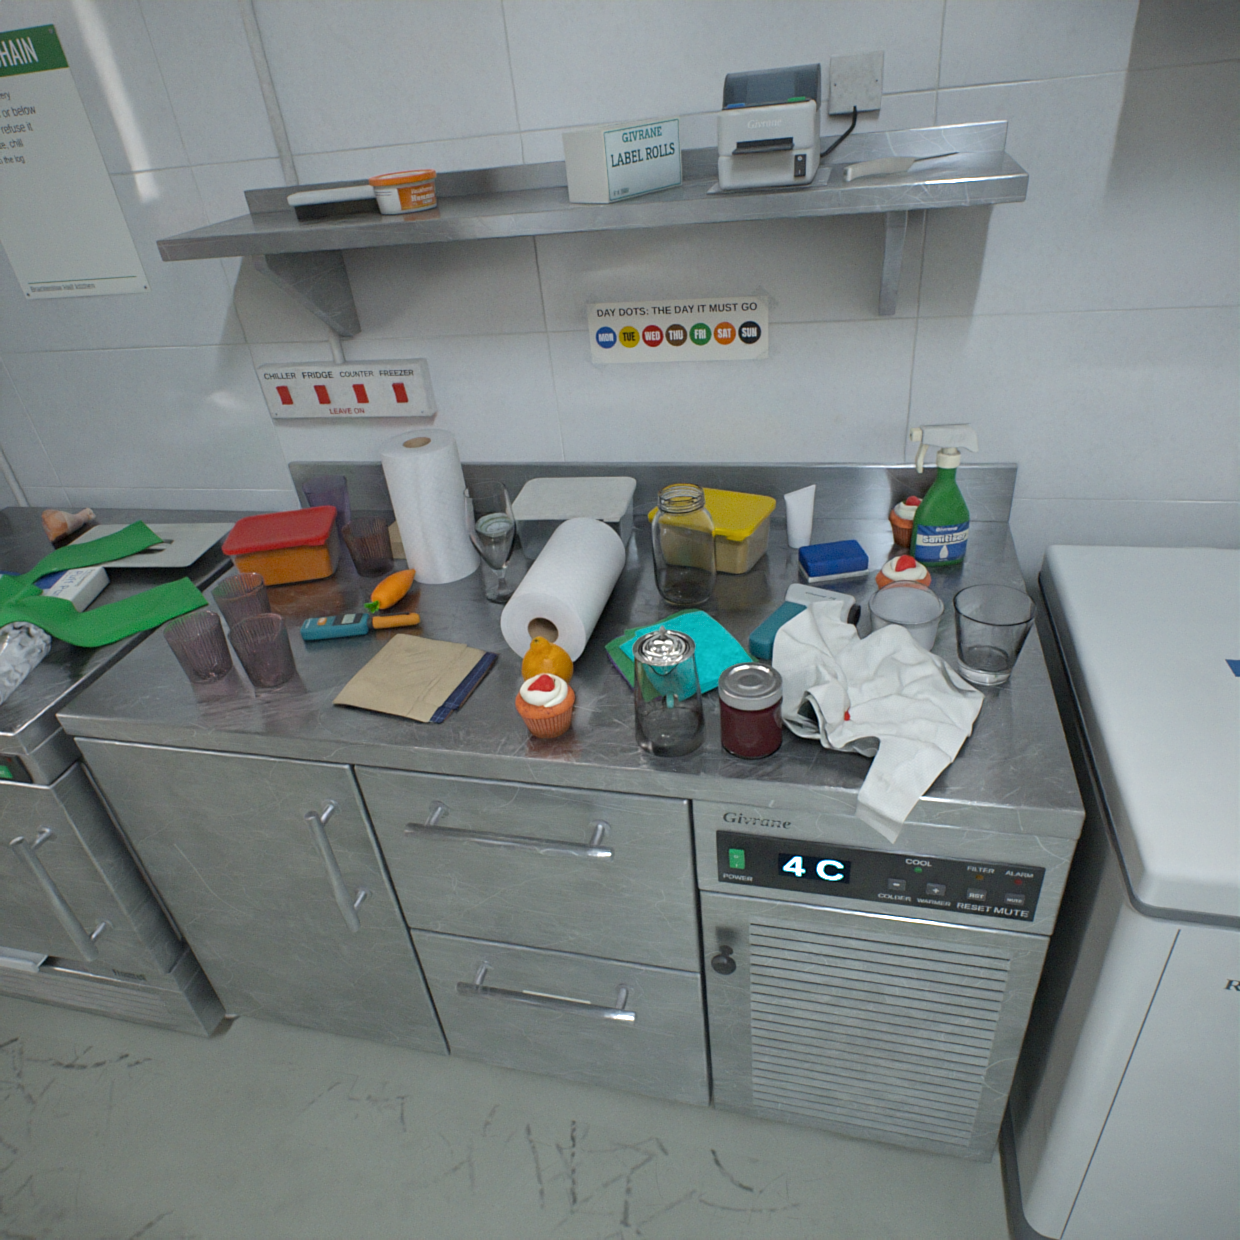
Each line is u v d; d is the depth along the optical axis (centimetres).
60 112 150.4
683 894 116.2
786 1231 139.8
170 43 140.1
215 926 151.1
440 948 137.6
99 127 150.6
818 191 106.0
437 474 139.6
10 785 133.3
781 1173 147.0
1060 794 95.2
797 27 118.9
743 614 131.7
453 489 142.8
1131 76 113.1
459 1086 165.3
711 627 122.8
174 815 135.6
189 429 181.2
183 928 154.3
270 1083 169.7
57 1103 170.7
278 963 152.8
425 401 160.2
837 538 148.6
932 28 115.4
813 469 150.7
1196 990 92.7
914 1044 121.1
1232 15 107.6
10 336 179.3
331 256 149.0
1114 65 112.9
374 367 158.9
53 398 185.5
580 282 144.9
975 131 119.3
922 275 131.8
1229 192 117.2
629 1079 145.1
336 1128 161.0
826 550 138.6
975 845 99.2
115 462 191.0
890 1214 140.3
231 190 151.0
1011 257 127.7
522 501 152.1
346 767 119.2
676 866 113.5
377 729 117.2
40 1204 155.0
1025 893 100.7
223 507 190.5
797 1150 149.8
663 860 113.5
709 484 157.1
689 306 142.6
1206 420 133.1
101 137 151.5
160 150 150.1
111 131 150.4
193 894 147.1
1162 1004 95.0
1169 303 126.0
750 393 148.2
